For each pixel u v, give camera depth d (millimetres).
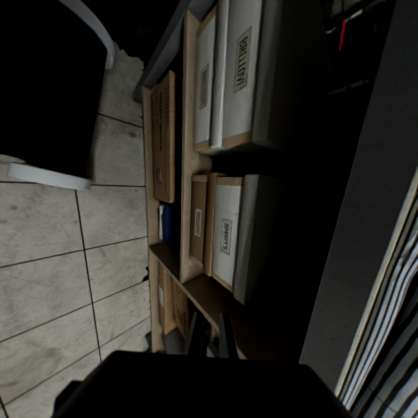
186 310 651
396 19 96
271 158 426
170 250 696
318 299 146
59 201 574
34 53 368
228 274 333
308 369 56
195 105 361
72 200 601
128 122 685
